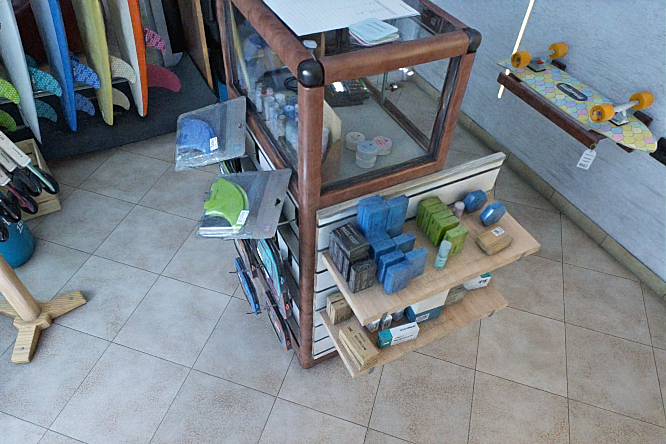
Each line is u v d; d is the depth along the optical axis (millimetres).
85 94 2710
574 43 2049
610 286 2064
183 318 1844
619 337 1888
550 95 1914
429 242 1275
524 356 1807
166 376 1679
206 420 1581
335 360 1754
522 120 2438
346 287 1158
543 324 1911
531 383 1732
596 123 1786
